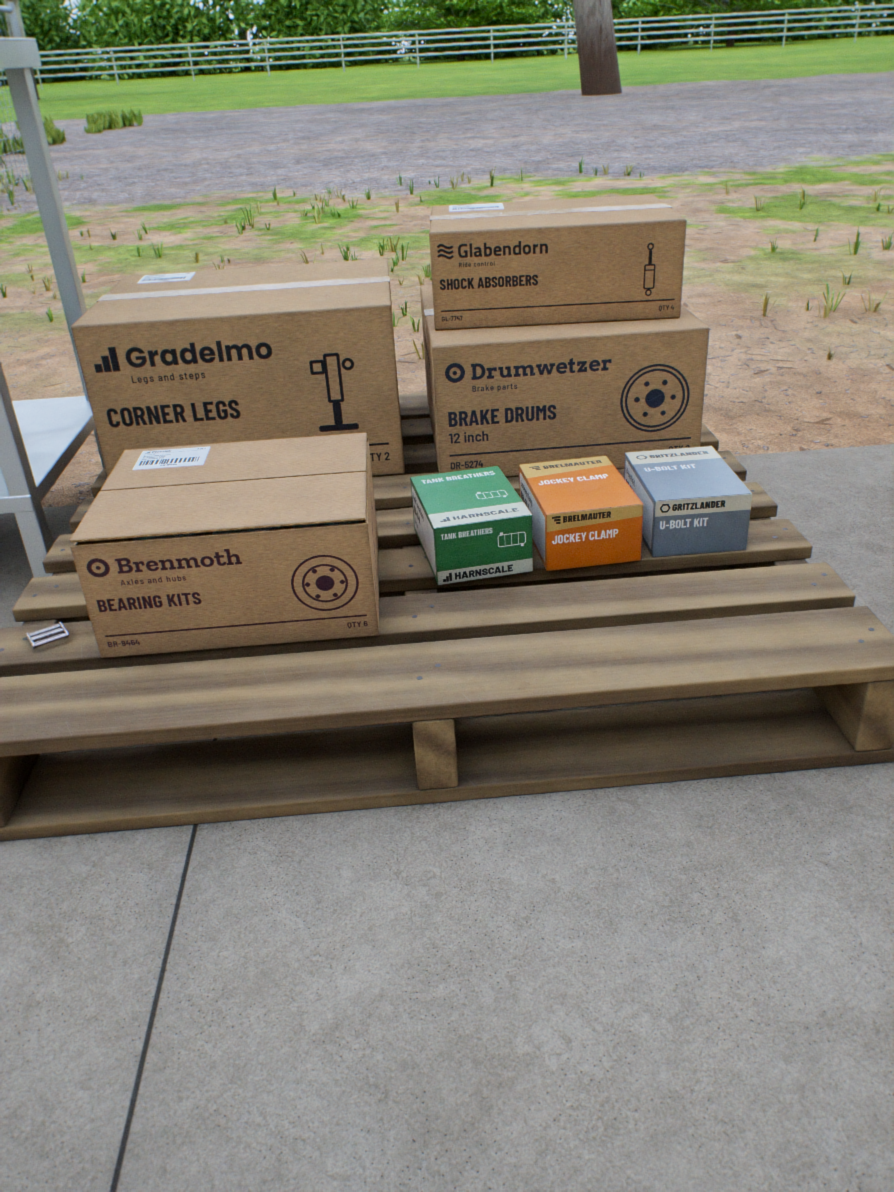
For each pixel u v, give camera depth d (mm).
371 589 1227
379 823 1173
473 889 1074
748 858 1094
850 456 2088
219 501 1241
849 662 1158
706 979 958
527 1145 823
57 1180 817
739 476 1679
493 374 1603
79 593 1403
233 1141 838
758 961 973
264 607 1228
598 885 1070
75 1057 917
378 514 1590
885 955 972
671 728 1269
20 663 1249
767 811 1158
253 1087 881
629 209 1678
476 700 1128
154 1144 840
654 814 1163
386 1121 847
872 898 1036
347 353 1617
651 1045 898
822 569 1357
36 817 1180
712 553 1416
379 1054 904
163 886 1101
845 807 1157
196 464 1358
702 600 1300
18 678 1216
